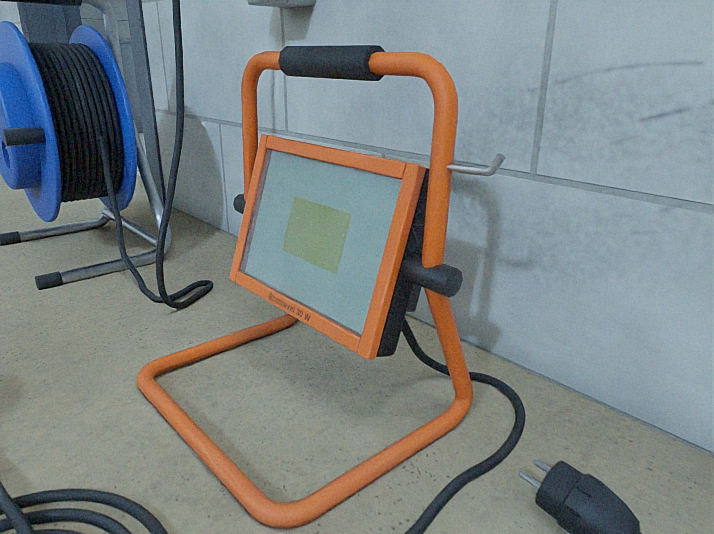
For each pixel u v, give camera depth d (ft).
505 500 1.307
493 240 1.827
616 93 1.424
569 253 1.631
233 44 2.733
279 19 2.409
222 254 2.919
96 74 2.491
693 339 1.425
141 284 2.434
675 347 1.464
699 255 1.367
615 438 1.525
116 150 2.580
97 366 1.856
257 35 2.561
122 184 2.723
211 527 1.225
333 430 1.548
